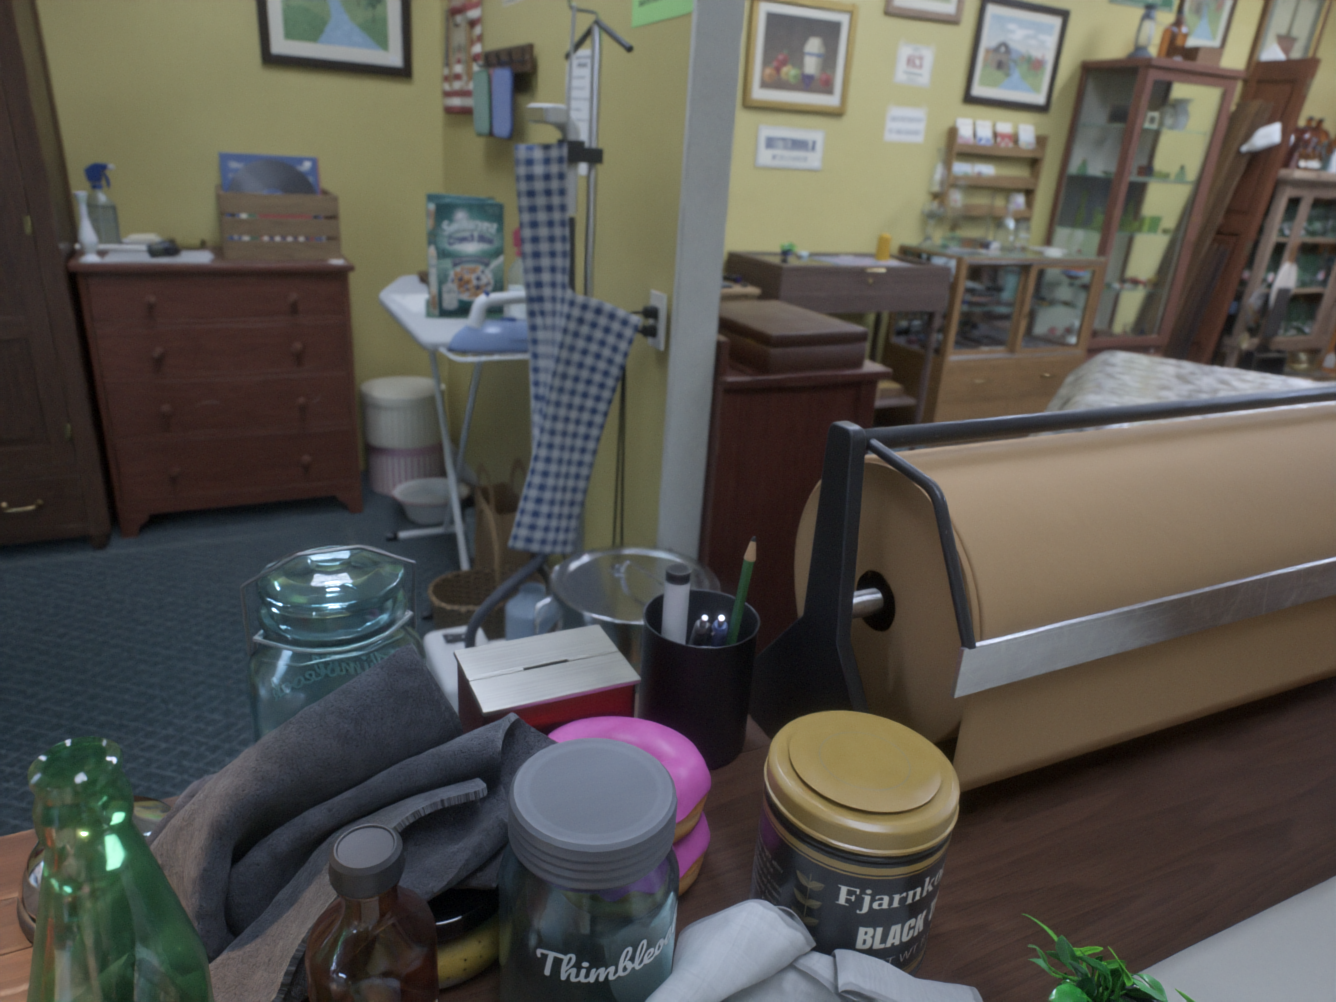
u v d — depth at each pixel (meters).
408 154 3.388
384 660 0.463
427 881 0.425
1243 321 5.392
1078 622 0.535
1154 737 0.698
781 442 2.018
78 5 2.820
